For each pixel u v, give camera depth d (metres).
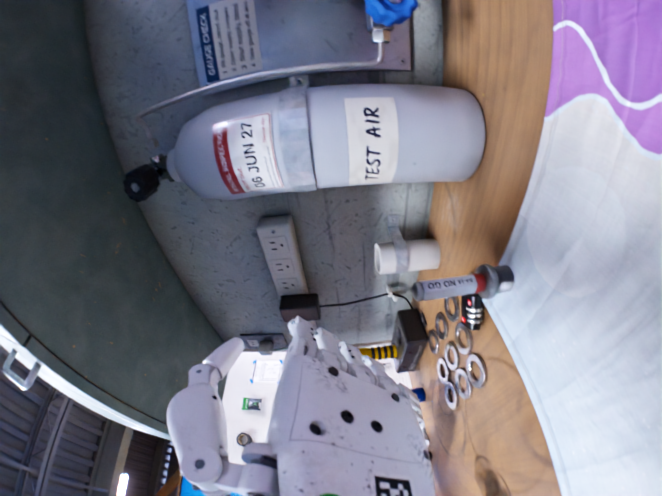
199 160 0.187
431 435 0.361
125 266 0.283
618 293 0.070
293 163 0.195
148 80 0.204
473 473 0.194
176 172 0.221
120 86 0.197
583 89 0.068
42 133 0.118
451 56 0.196
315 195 0.339
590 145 0.078
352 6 0.176
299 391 0.080
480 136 0.182
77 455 0.692
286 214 0.356
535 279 0.144
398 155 0.196
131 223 0.300
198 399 0.077
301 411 0.071
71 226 0.182
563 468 0.075
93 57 0.153
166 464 2.441
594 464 0.053
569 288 0.109
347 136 0.184
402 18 0.114
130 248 0.296
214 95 0.236
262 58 0.211
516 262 0.167
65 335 0.156
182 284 0.438
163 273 0.379
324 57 0.217
